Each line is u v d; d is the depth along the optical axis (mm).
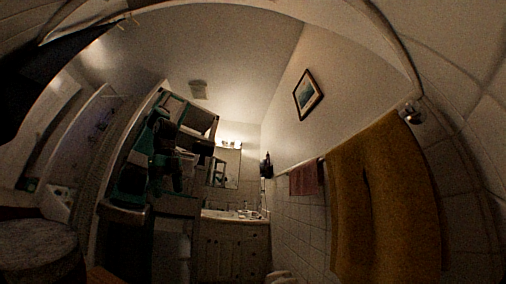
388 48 80
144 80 1050
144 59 789
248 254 654
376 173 139
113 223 164
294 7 207
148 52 733
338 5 70
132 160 268
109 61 613
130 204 206
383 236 76
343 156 241
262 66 1031
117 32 396
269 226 824
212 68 1051
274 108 1291
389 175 105
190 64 978
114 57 606
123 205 171
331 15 127
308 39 568
